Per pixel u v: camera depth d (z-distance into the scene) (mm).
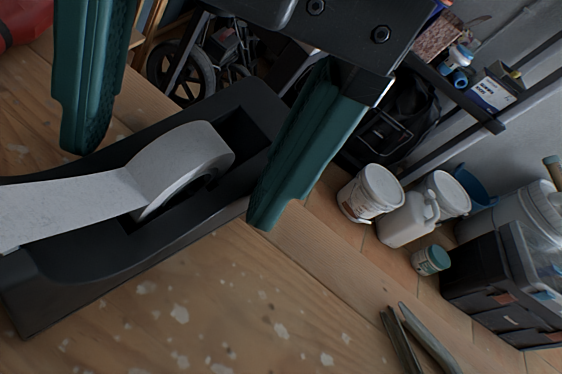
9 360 129
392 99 1582
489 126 1421
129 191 136
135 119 222
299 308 199
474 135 1474
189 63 1369
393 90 1580
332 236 245
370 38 89
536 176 1839
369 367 199
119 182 135
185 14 1911
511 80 1401
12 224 93
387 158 1753
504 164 1878
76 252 120
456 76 1409
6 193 98
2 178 114
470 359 239
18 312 97
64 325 143
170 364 153
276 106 185
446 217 1690
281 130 147
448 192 1669
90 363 140
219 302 179
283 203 140
